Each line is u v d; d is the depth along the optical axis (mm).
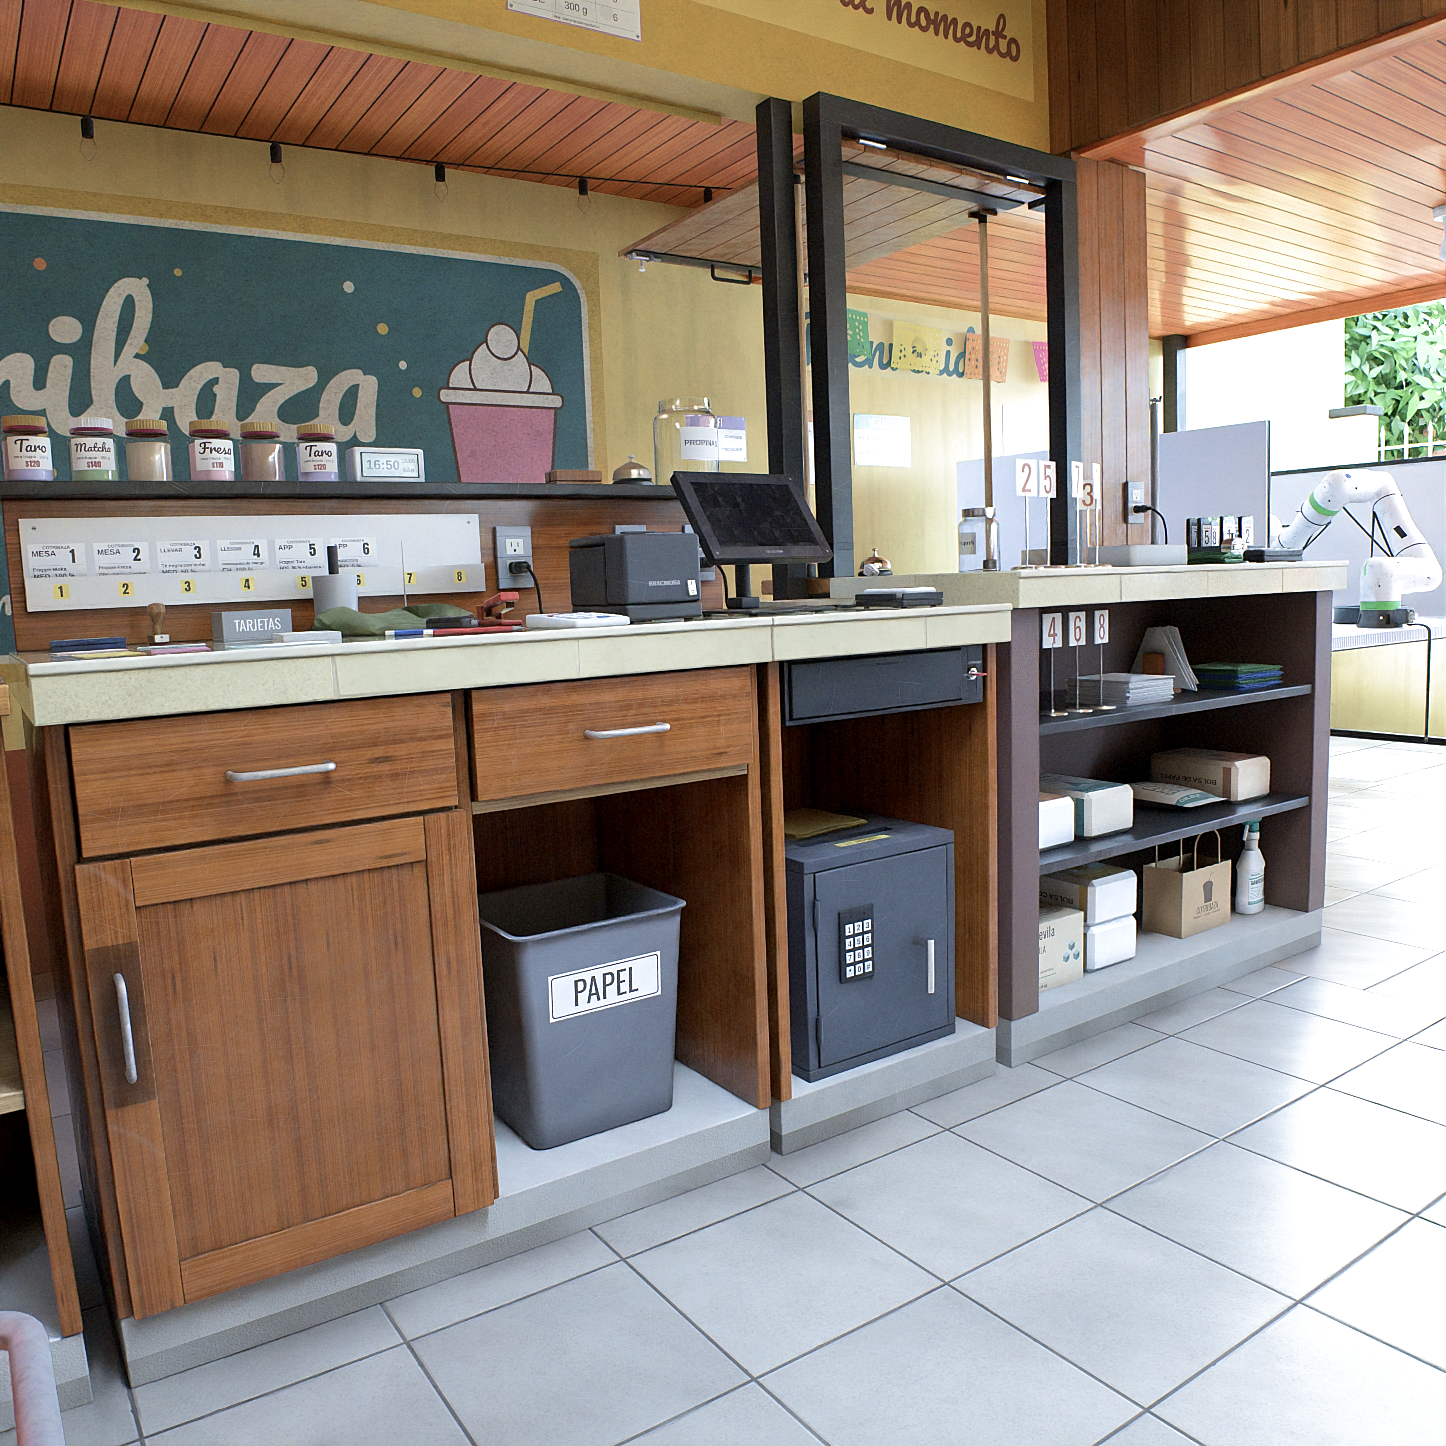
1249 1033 2386
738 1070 1966
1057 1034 2348
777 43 2508
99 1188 1365
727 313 4141
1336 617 4446
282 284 3288
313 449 1921
